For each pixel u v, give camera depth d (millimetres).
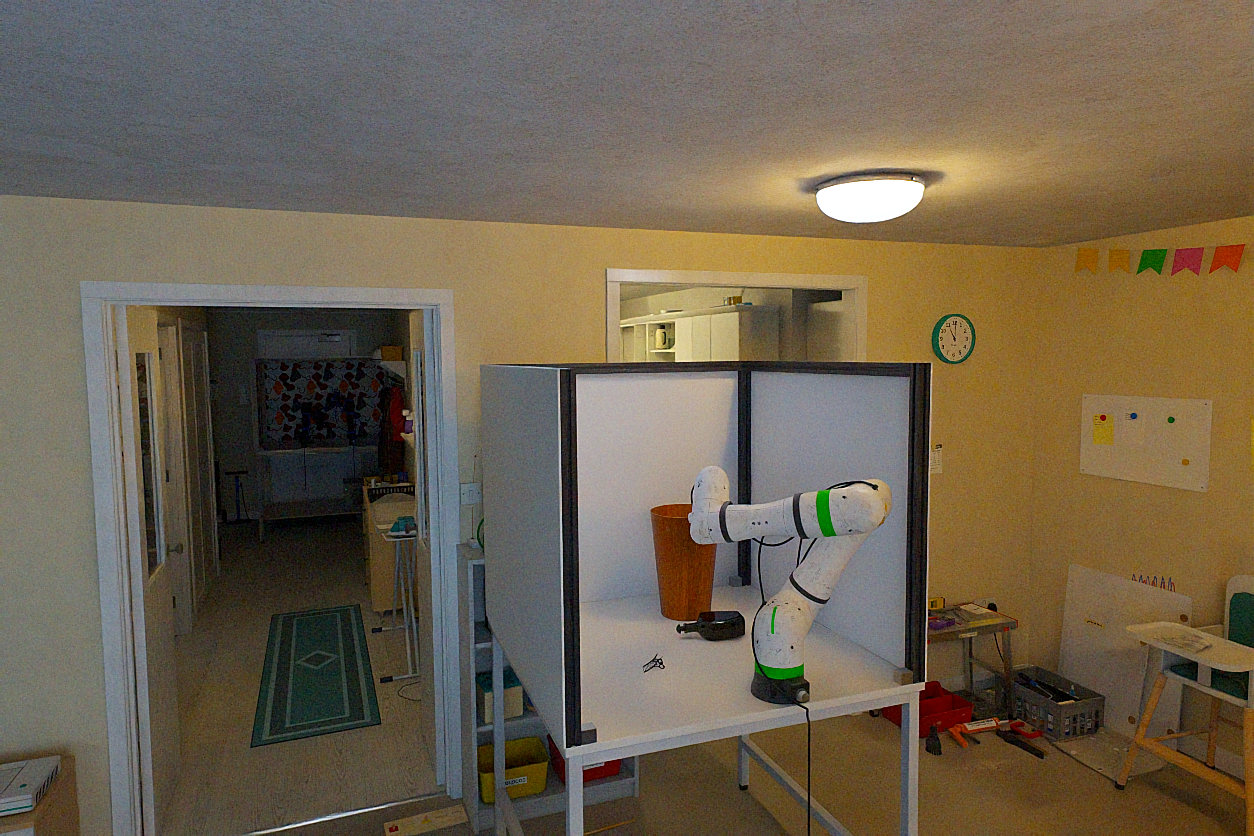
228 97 1606
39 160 2118
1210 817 3072
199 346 6126
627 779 3189
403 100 1627
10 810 2355
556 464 1859
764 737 3697
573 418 1843
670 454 3081
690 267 3433
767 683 2143
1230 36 1359
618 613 2873
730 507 2201
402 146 1984
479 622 3167
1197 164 2300
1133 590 3717
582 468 2960
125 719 2777
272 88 1553
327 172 2260
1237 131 1957
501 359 3166
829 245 3677
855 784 3296
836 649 2510
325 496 9015
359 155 2070
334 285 2925
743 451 3146
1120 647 3730
